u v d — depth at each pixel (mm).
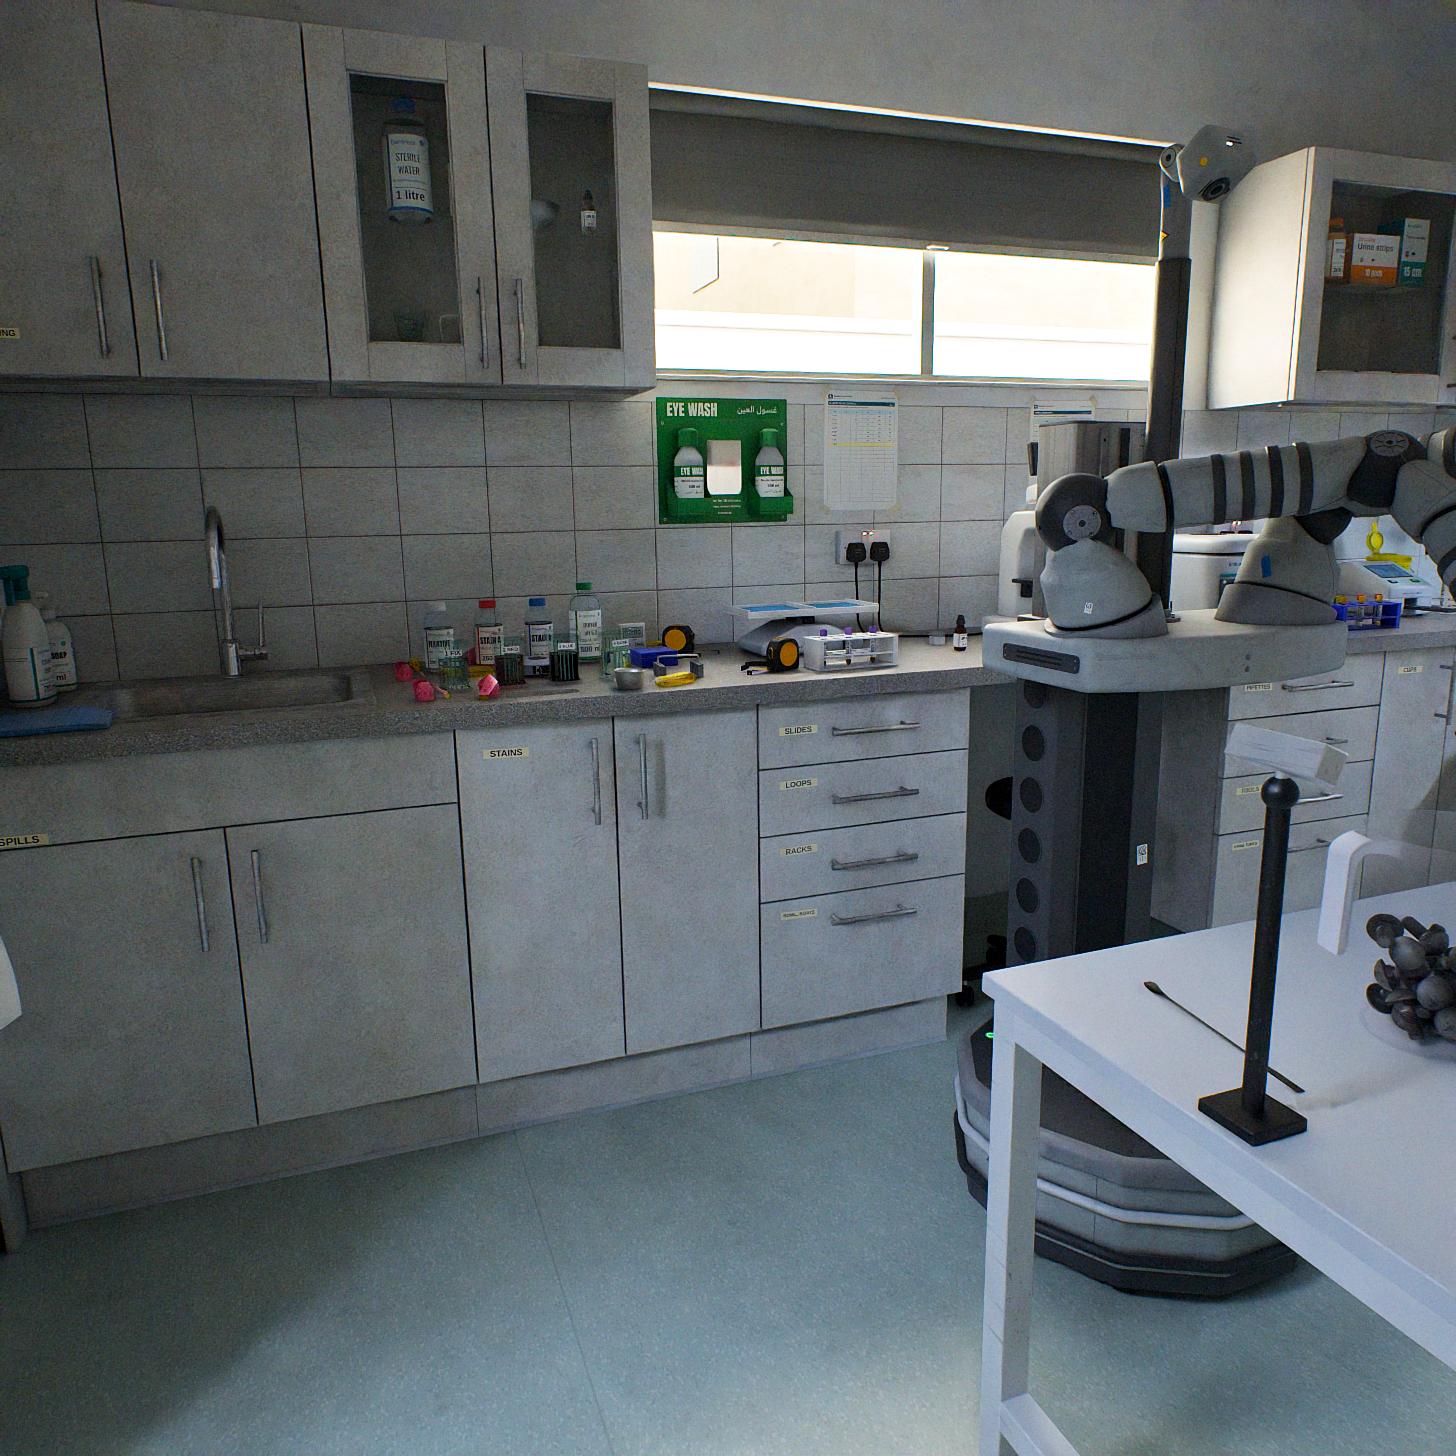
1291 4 3007
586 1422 1522
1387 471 1438
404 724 1913
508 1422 1524
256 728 1831
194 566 2330
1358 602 2847
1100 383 3072
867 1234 1901
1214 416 3172
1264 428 3243
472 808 2023
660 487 2641
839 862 2315
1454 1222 785
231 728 1818
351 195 2027
